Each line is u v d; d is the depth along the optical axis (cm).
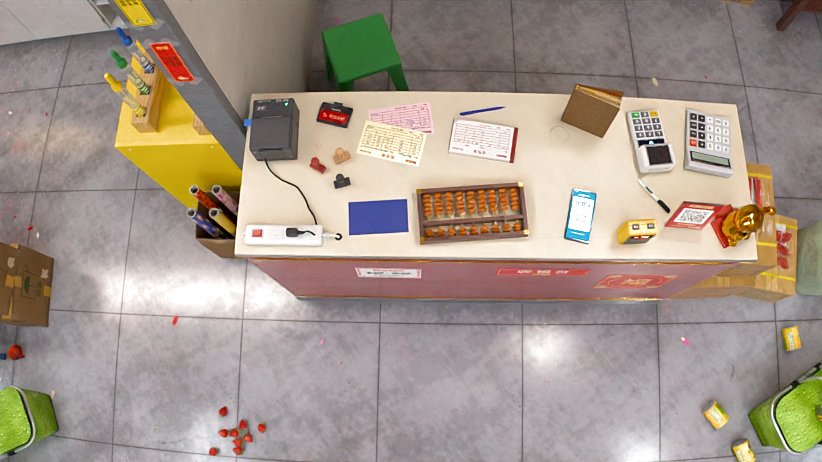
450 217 177.8
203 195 231.4
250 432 254.7
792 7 277.7
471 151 183.2
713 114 185.9
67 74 301.1
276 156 181.5
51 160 288.7
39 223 280.5
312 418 255.7
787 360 254.9
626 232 167.0
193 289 270.4
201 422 256.0
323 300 266.5
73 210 281.6
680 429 249.8
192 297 269.6
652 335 260.2
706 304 262.7
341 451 252.1
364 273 208.1
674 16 299.1
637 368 257.0
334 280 221.9
